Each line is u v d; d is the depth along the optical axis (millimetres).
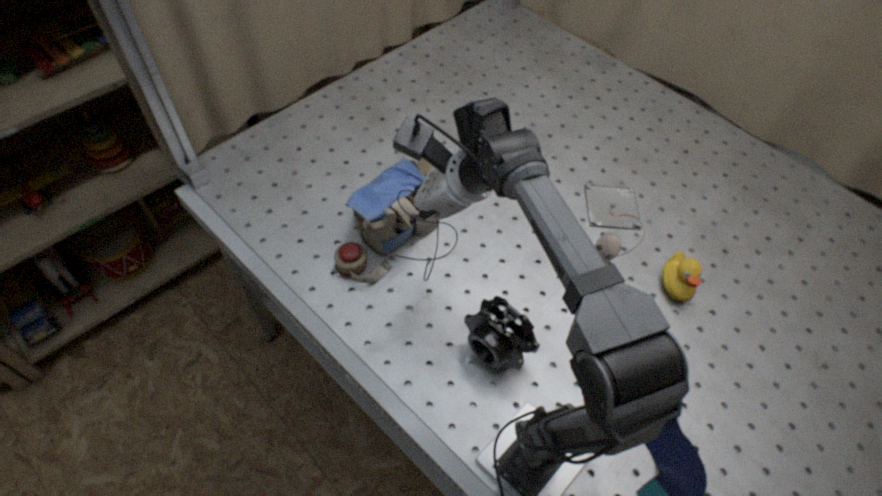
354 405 1689
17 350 1634
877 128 1141
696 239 1130
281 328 1823
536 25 1546
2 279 1749
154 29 951
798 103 1224
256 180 1145
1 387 1646
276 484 1542
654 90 1409
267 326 1730
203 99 1131
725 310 1033
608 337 477
